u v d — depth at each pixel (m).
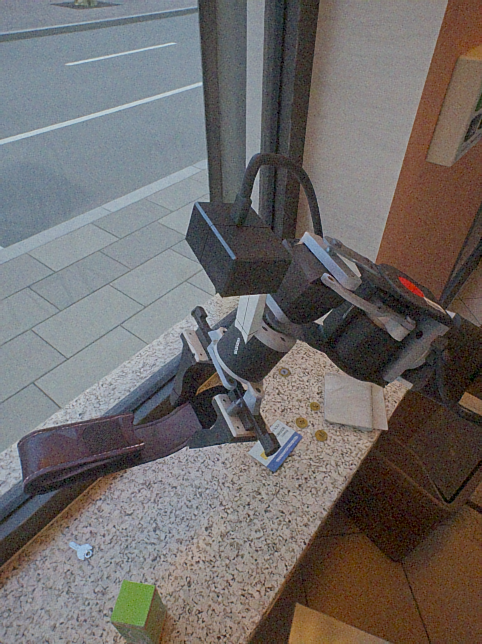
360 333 0.357
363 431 0.718
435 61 0.546
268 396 0.772
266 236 0.274
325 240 0.325
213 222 0.266
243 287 0.264
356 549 1.273
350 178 0.687
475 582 1.215
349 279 0.310
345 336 0.367
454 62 0.605
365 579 1.216
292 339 0.372
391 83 0.575
